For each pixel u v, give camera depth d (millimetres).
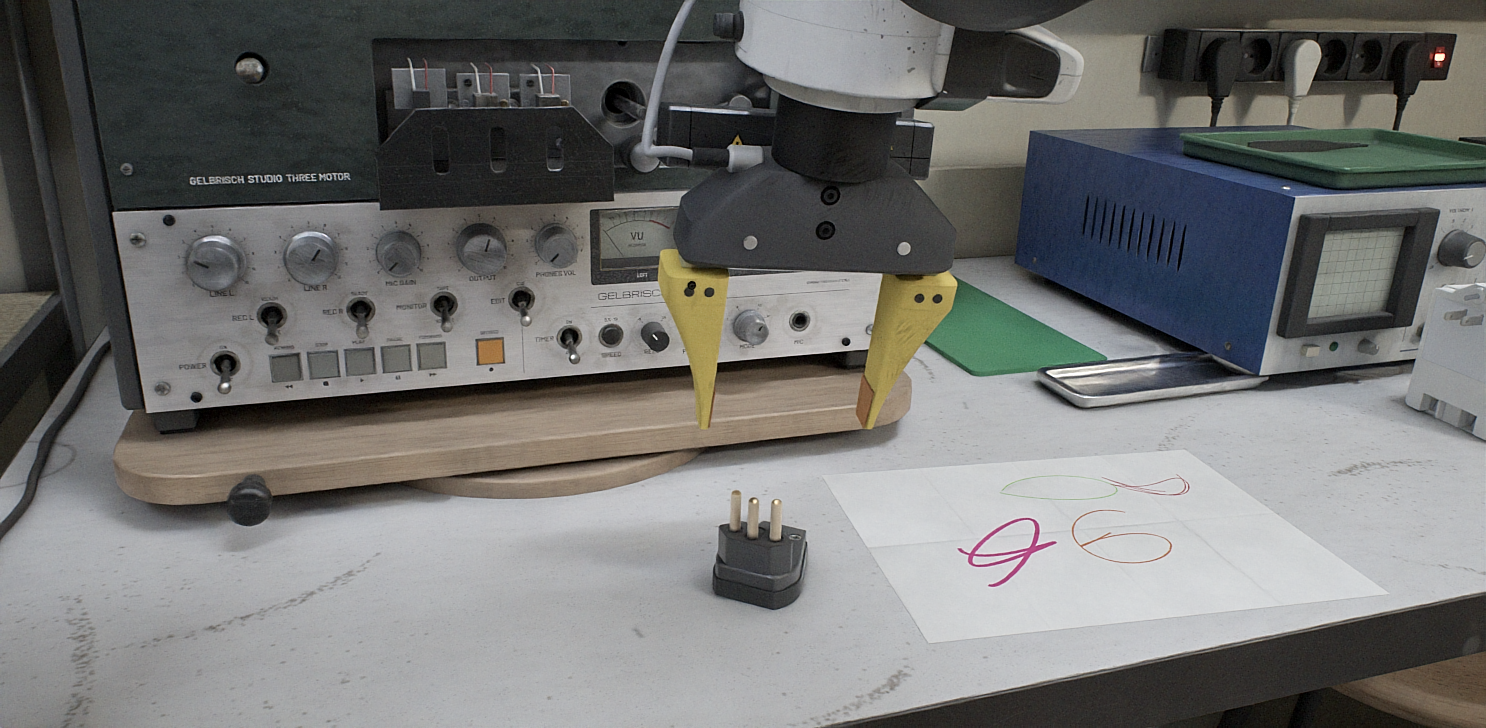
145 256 567
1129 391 779
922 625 512
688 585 540
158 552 556
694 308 447
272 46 555
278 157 573
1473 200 822
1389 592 551
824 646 494
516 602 522
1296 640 517
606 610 517
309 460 586
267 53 555
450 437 619
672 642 494
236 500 547
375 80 599
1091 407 776
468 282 626
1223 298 840
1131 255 939
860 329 720
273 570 543
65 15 525
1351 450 720
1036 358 865
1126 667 486
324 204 588
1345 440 735
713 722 442
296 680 461
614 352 669
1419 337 852
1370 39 1234
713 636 499
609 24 605
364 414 647
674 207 651
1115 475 673
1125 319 986
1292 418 770
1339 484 670
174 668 466
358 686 458
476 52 611
